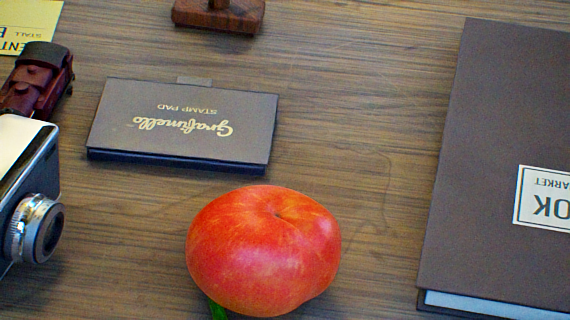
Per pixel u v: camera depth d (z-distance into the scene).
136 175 0.856
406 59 0.977
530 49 0.959
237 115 0.889
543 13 1.038
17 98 0.857
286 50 0.973
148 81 0.910
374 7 1.025
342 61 0.968
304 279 0.728
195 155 0.854
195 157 0.853
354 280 0.800
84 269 0.789
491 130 0.884
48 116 0.880
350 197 0.856
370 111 0.926
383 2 1.032
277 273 0.719
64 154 0.866
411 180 0.874
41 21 0.974
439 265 0.783
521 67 0.941
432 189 0.869
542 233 0.811
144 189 0.846
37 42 0.899
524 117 0.897
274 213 0.740
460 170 0.850
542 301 0.767
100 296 0.773
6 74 0.925
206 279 0.735
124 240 0.810
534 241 0.805
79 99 0.910
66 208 0.827
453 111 0.896
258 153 0.861
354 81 0.951
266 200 0.742
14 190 0.751
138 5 1.002
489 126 0.887
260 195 0.744
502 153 0.866
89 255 0.798
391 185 0.868
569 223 0.819
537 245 0.802
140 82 0.907
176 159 0.858
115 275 0.787
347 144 0.897
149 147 0.856
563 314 0.771
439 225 0.809
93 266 0.791
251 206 0.736
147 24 0.984
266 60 0.962
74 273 0.786
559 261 0.793
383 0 1.034
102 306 0.767
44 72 0.879
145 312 0.767
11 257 0.760
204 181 0.857
